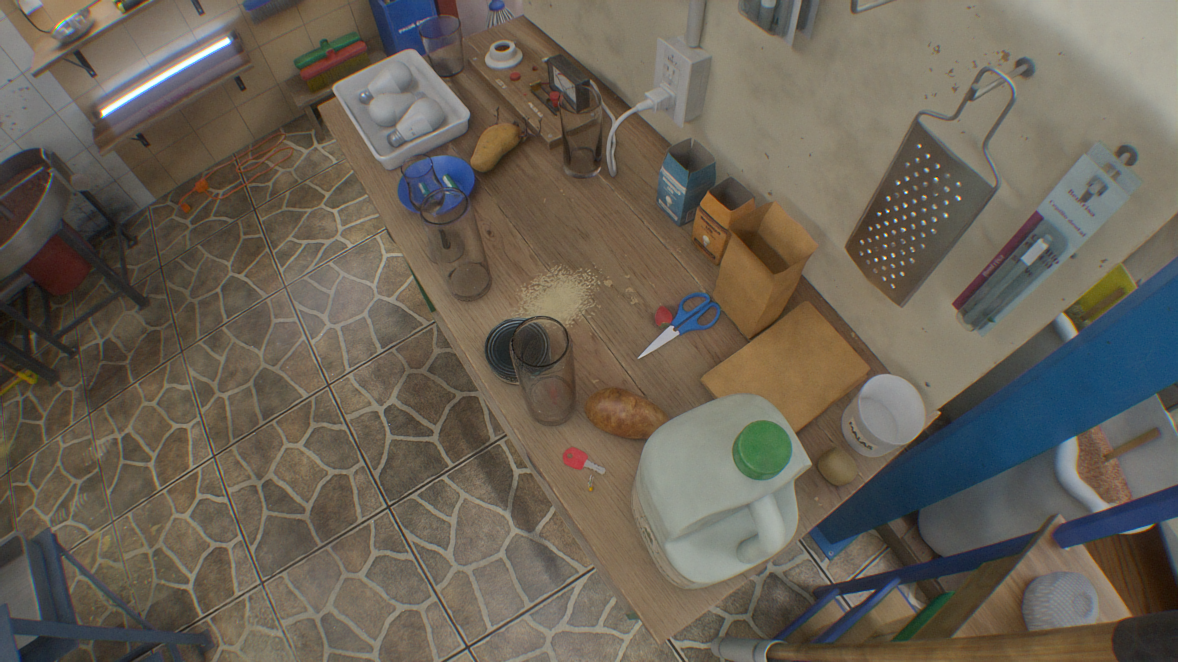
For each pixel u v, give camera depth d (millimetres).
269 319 1883
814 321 783
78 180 1588
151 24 1633
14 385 1730
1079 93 352
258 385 1776
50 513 1583
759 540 477
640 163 937
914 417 684
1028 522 989
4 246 1342
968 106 453
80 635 958
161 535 1559
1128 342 513
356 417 1720
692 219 877
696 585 584
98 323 1912
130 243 2065
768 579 1481
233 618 1455
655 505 517
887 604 1038
